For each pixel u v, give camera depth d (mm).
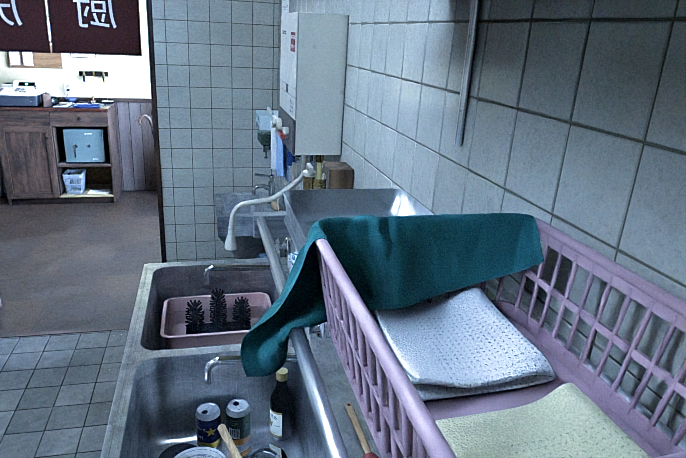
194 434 1464
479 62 731
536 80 607
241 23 2548
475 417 385
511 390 443
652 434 387
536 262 532
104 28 2482
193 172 2741
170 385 1406
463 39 773
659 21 438
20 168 4672
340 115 1443
